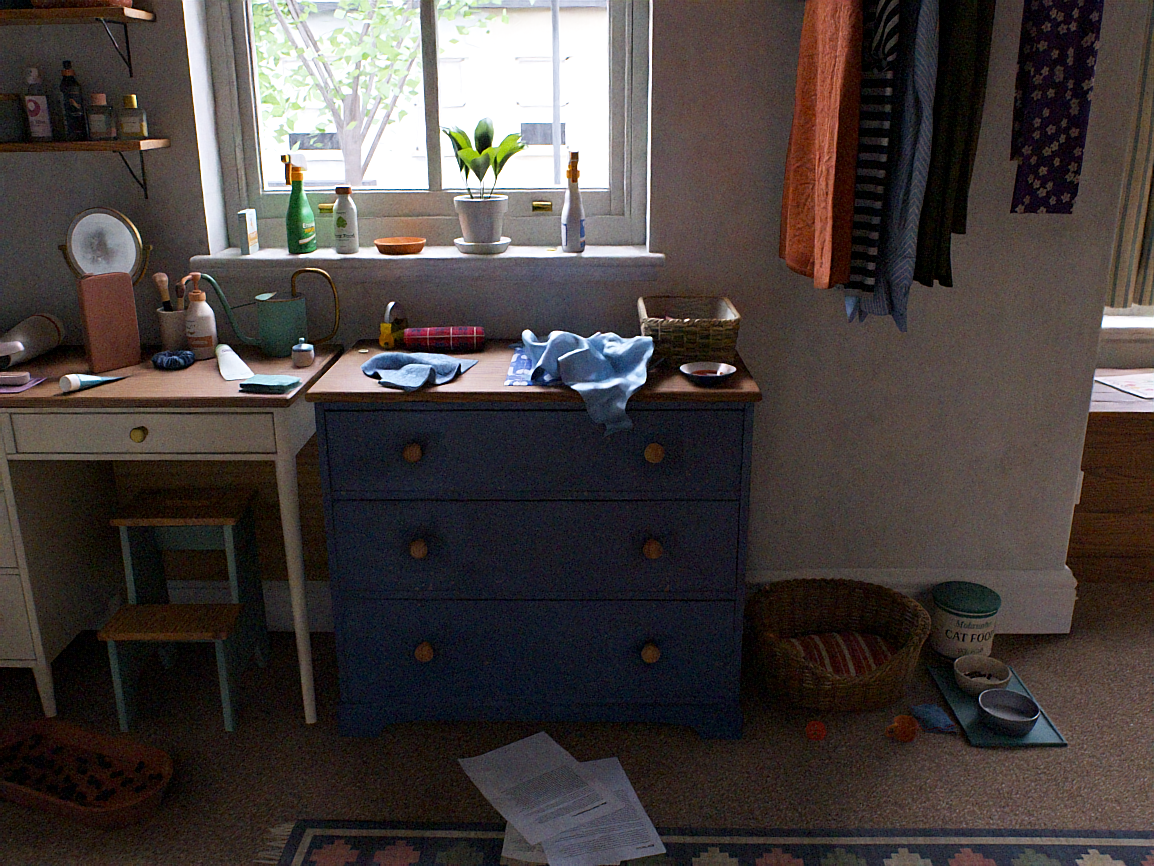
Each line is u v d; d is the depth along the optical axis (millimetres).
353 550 2028
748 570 2520
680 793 1965
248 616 2291
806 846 1812
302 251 2314
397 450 1961
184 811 1921
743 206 2257
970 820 1879
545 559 2025
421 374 1928
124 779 1961
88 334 2069
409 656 2099
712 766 2044
